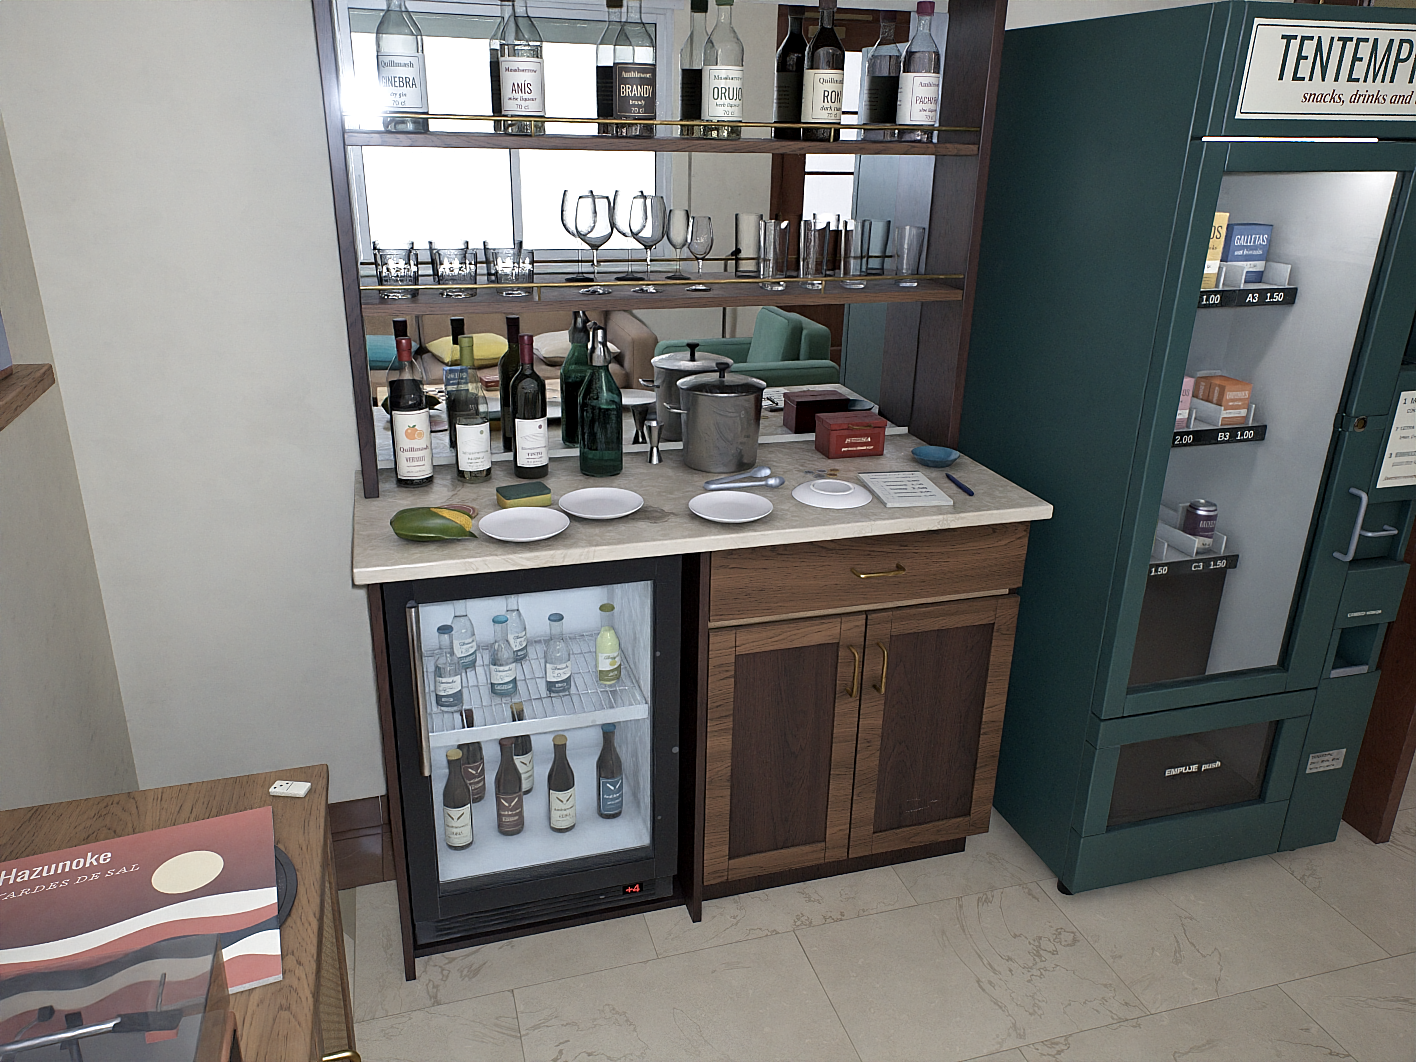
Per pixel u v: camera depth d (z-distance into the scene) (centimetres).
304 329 218.2
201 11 194.8
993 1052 202.8
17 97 191.3
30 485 187.3
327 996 135.7
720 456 229.9
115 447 215.5
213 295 211.2
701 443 229.8
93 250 202.6
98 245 202.6
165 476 220.2
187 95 198.5
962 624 226.1
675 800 220.3
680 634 207.0
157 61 195.4
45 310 203.8
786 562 208.0
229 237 208.5
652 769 216.5
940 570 219.5
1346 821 271.5
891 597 218.2
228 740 243.8
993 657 231.7
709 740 217.2
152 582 226.8
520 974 218.0
